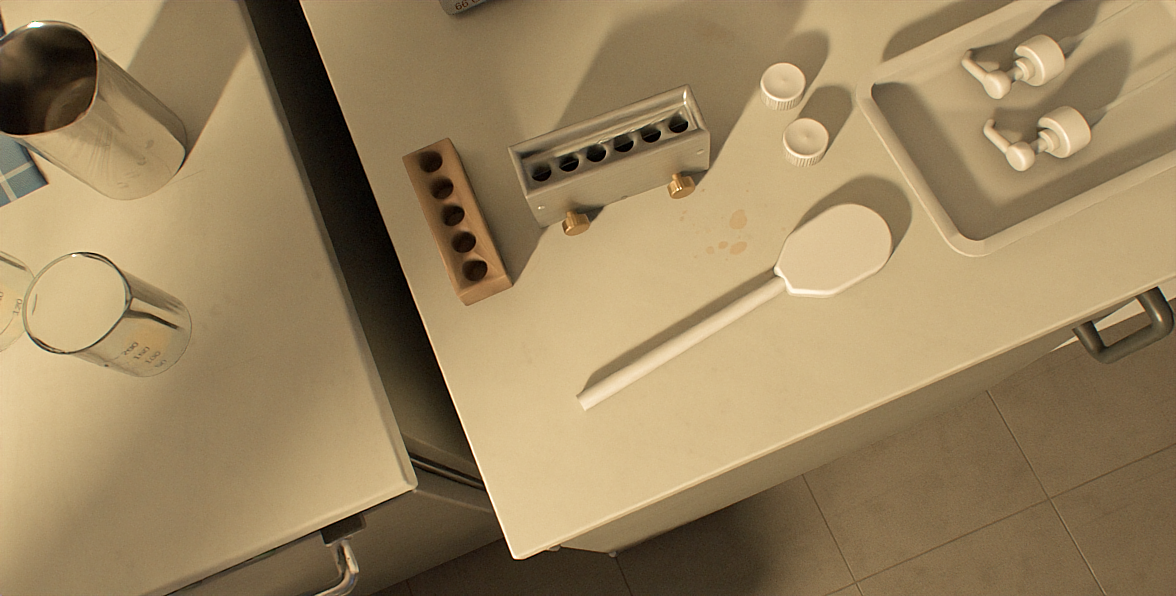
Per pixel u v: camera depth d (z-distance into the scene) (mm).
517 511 663
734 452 658
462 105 760
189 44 805
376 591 1413
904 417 1125
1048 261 673
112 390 722
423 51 778
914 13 739
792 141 701
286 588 1031
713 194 715
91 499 699
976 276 675
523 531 658
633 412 674
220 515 685
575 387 684
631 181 693
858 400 659
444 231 697
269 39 903
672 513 1051
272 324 723
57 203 774
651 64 752
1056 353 1532
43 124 731
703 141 669
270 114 776
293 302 727
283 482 687
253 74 789
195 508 689
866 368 665
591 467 666
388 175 749
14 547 695
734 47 748
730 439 661
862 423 933
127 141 703
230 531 681
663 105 678
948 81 716
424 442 806
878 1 746
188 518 687
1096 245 672
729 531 1508
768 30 749
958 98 711
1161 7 714
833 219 684
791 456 965
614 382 668
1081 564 1439
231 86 788
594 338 693
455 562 1540
